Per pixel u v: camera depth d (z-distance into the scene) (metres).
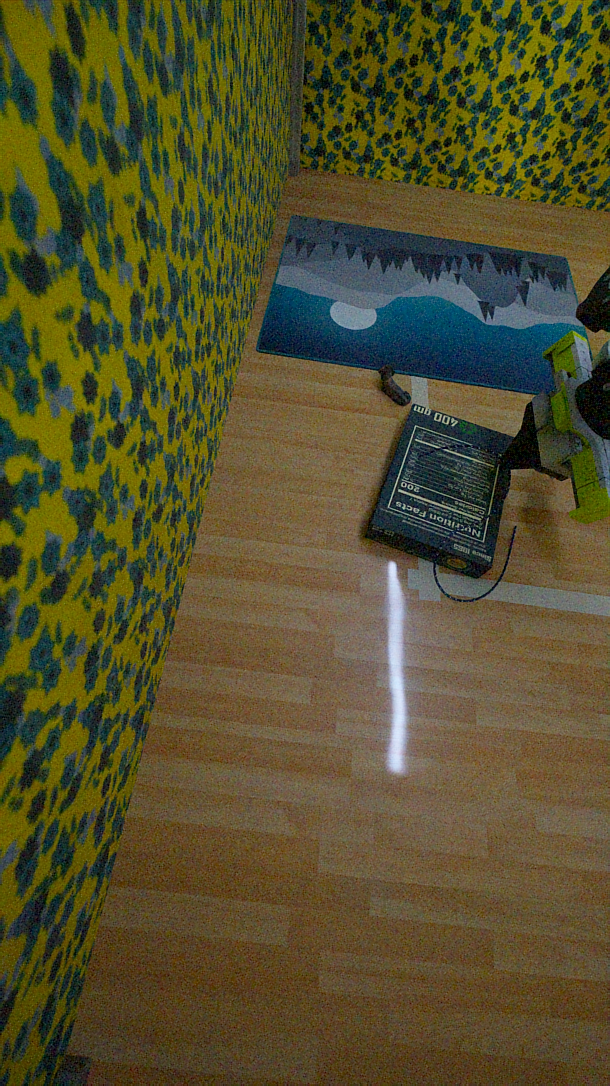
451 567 0.461
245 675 0.401
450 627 0.437
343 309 0.650
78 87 0.170
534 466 0.384
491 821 0.362
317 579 0.450
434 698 0.404
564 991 0.316
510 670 0.421
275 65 0.565
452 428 0.513
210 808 0.351
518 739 0.393
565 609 0.455
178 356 0.329
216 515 0.476
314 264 0.696
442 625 0.437
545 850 0.355
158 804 0.350
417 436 0.503
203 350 0.396
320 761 0.373
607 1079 0.297
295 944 0.317
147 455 0.292
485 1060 0.297
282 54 0.606
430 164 0.813
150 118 0.234
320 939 0.319
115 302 0.222
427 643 0.427
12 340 0.152
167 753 0.367
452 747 0.386
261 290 0.660
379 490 0.507
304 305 0.647
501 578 0.463
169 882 0.328
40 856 0.217
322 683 0.403
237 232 0.471
